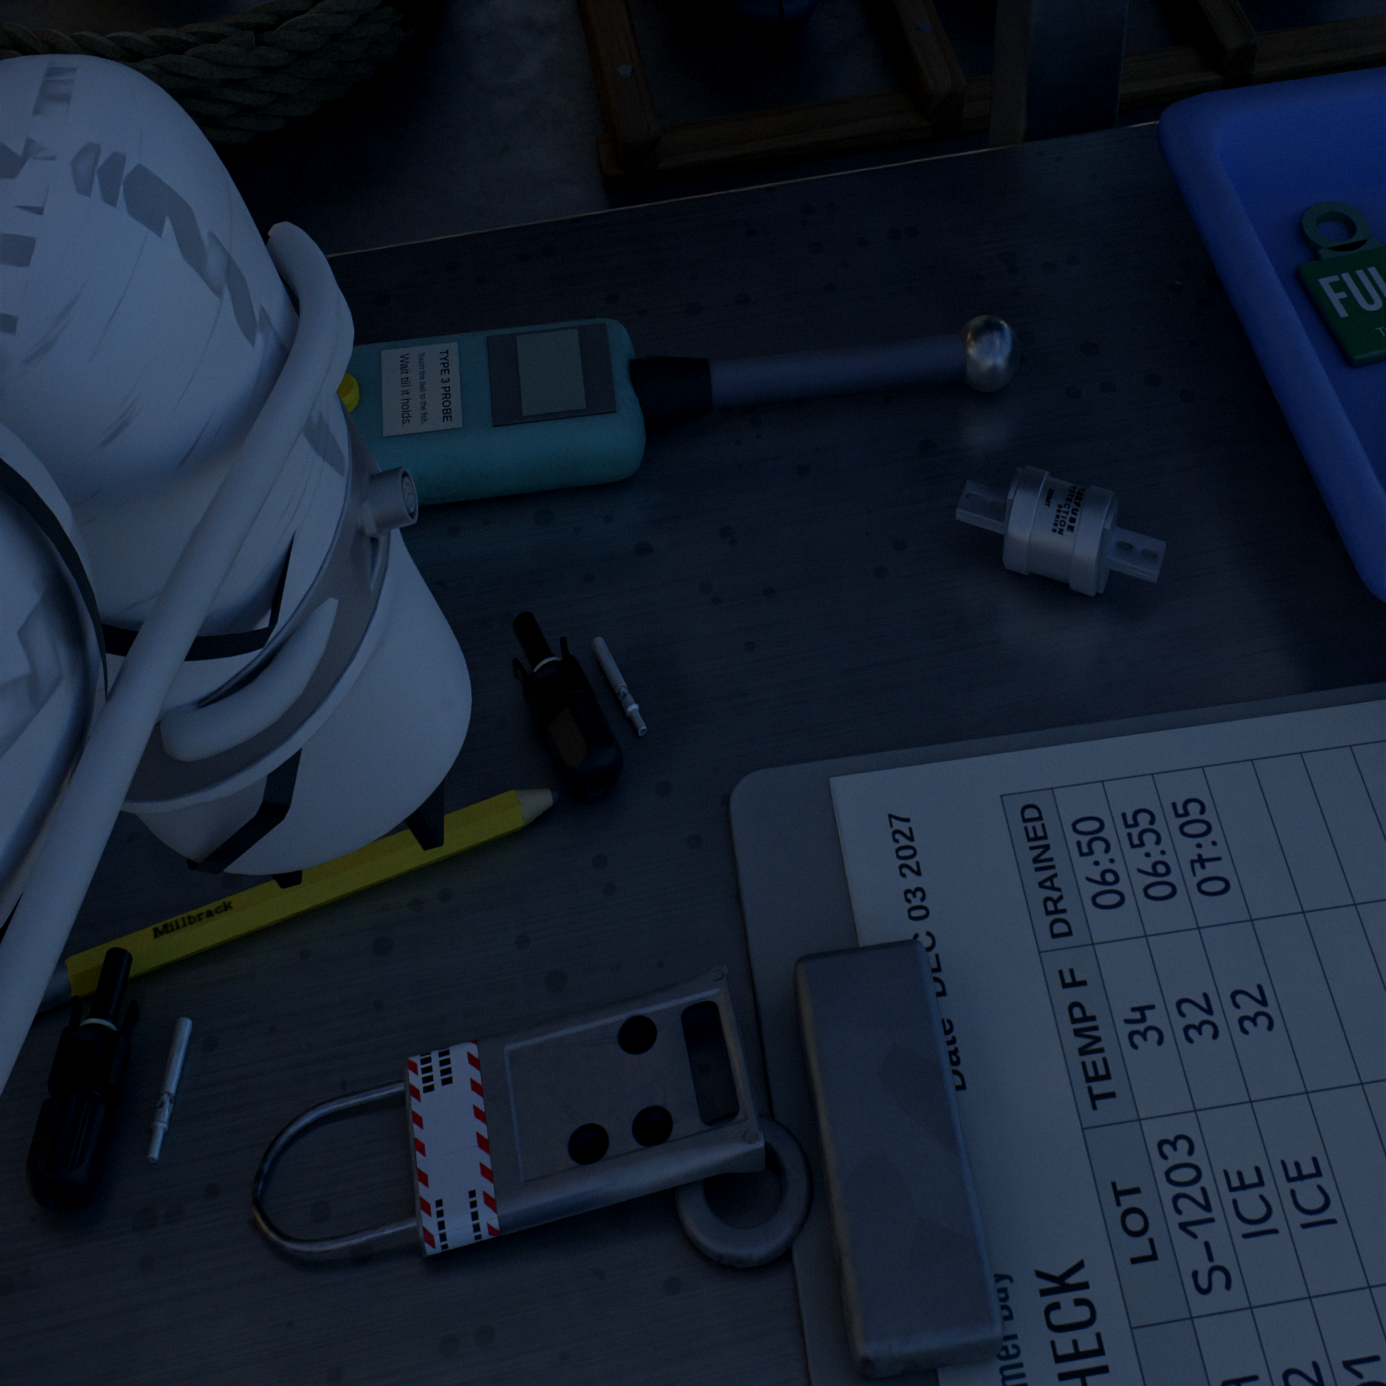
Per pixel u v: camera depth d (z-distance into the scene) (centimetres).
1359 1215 59.4
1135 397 80.9
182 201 38.6
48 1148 59.0
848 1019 61.9
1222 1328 57.3
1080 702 71.5
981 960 64.5
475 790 69.1
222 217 39.7
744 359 79.5
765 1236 58.7
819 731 70.7
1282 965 64.5
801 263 85.7
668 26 134.3
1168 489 77.8
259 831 43.9
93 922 65.9
